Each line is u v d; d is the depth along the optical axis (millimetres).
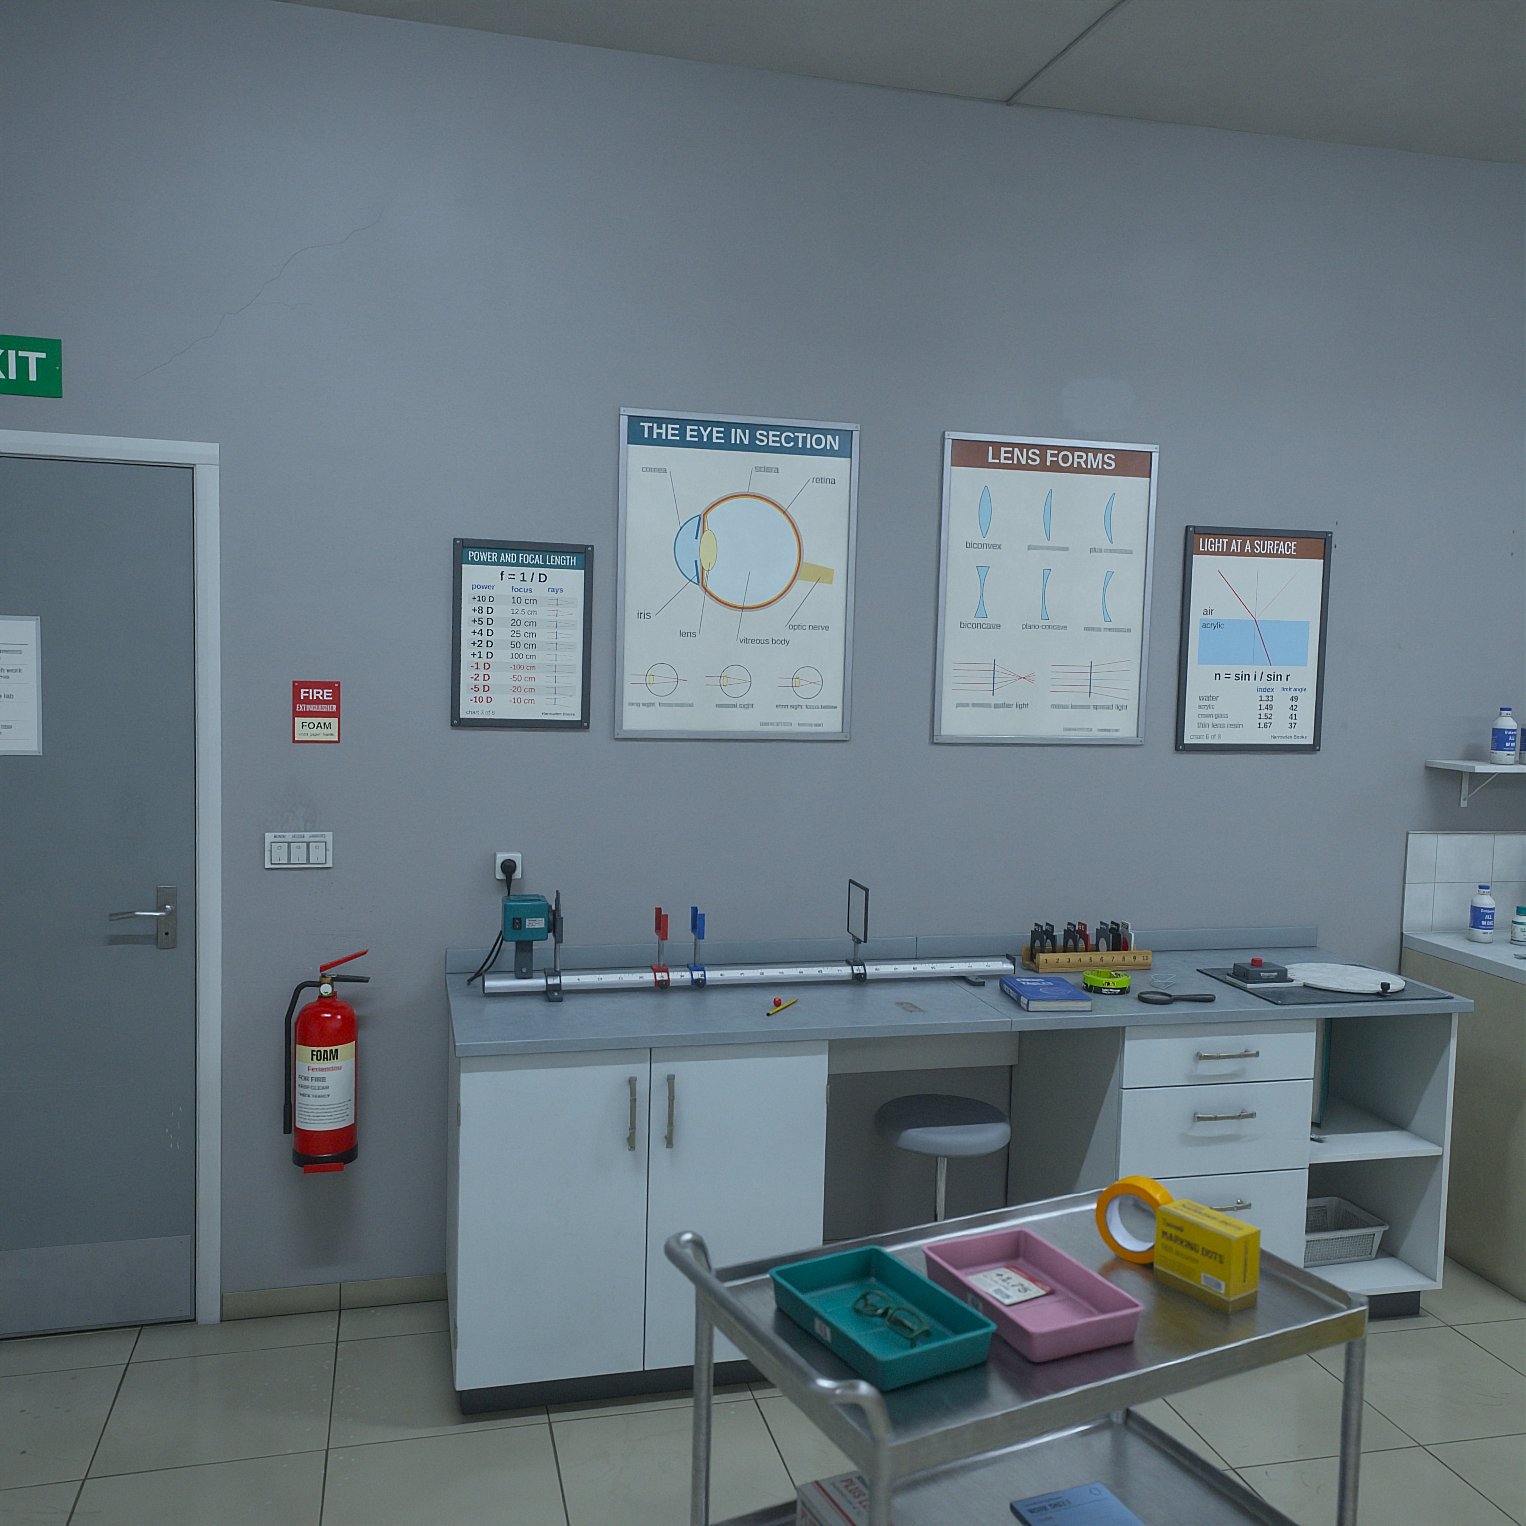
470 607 3501
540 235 3475
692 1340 3148
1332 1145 3627
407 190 3390
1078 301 3841
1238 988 3620
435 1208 3613
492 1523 2736
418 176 3393
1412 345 4109
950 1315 1758
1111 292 3863
